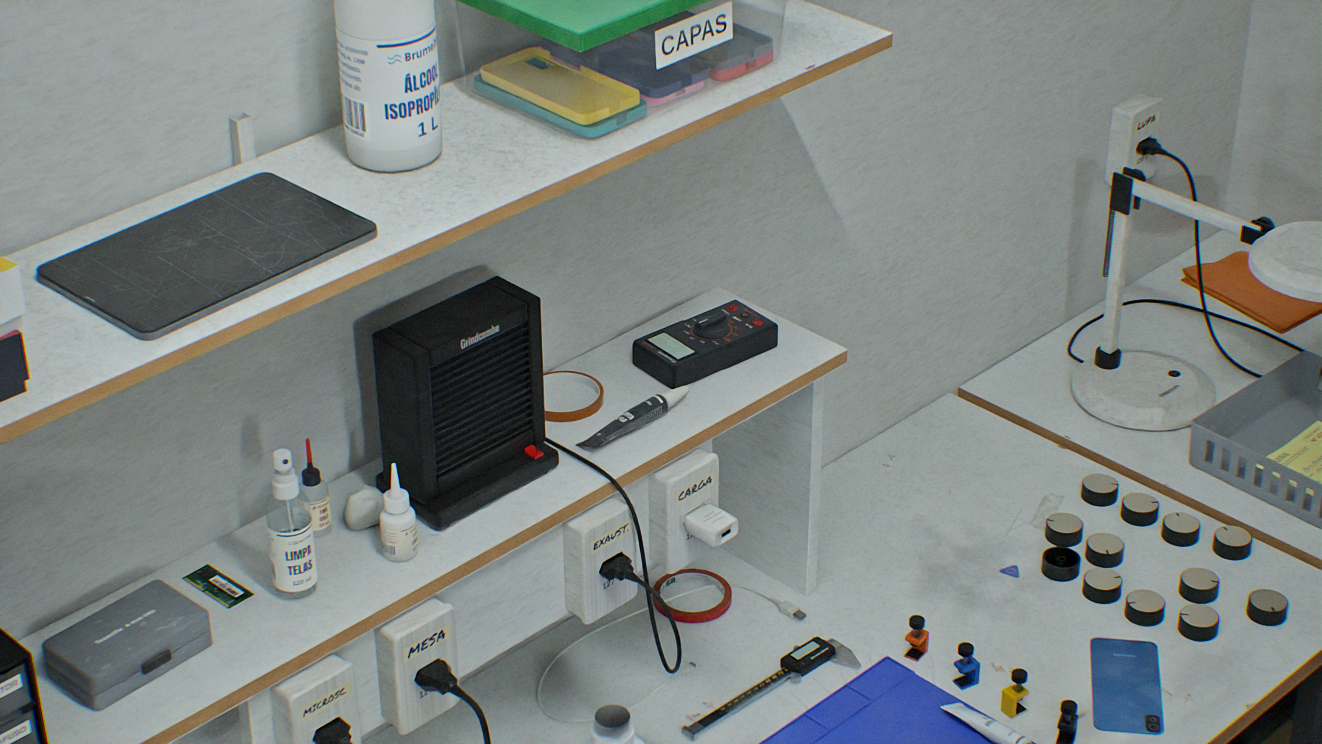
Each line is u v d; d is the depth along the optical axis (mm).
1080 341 3212
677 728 2522
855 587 2736
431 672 2179
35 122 1918
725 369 2500
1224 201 3465
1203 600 2702
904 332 2974
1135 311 3281
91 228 1969
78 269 1889
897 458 2968
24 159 1924
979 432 3018
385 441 2250
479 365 2227
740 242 2659
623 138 2110
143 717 2016
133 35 1956
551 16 2043
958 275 3015
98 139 1970
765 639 2654
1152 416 3013
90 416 2075
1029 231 3100
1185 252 3427
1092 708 2544
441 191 2023
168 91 2003
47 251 1935
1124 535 2821
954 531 2831
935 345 3038
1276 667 2604
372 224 1952
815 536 2685
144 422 2122
